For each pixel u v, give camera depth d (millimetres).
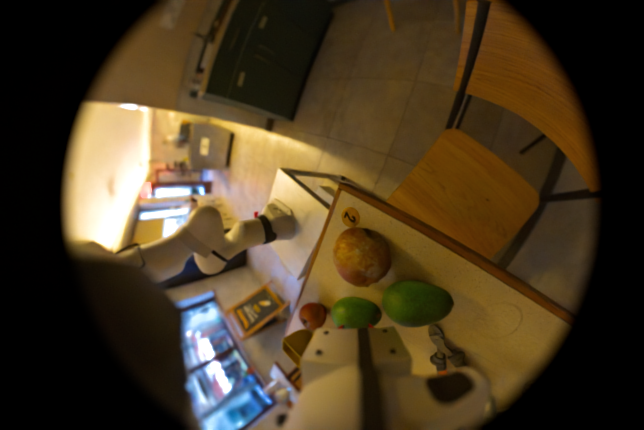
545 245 281
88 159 766
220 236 390
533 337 76
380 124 910
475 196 333
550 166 338
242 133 2383
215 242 372
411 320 140
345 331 136
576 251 146
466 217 353
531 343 75
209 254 361
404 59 722
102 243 1059
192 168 2289
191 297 1647
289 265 683
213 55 595
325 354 96
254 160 2072
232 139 2690
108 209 1350
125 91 452
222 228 398
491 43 90
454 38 493
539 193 391
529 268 318
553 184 306
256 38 709
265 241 530
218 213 383
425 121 734
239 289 2204
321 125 1220
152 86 600
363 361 83
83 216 697
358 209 251
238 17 531
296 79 1147
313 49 1061
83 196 710
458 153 350
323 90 1170
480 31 85
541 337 68
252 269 2583
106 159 1239
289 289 1796
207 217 343
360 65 923
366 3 751
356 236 212
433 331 172
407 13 601
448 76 592
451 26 473
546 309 74
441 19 490
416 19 584
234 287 2193
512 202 265
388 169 916
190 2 394
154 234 2297
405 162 844
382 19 723
